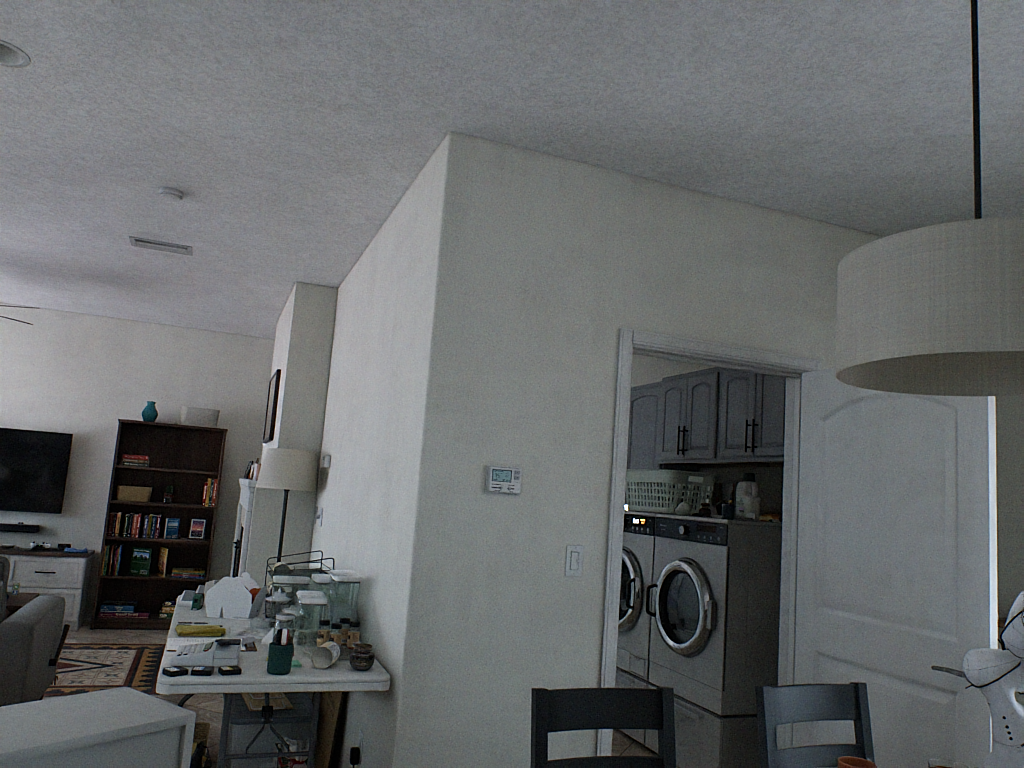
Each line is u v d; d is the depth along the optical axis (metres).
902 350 1.307
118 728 1.878
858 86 2.410
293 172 3.428
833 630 3.058
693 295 3.245
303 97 2.745
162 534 7.053
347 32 2.326
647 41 2.261
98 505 6.908
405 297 3.304
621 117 2.722
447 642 2.720
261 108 2.849
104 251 4.921
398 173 3.356
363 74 2.561
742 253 3.360
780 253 3.437
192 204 3.934
